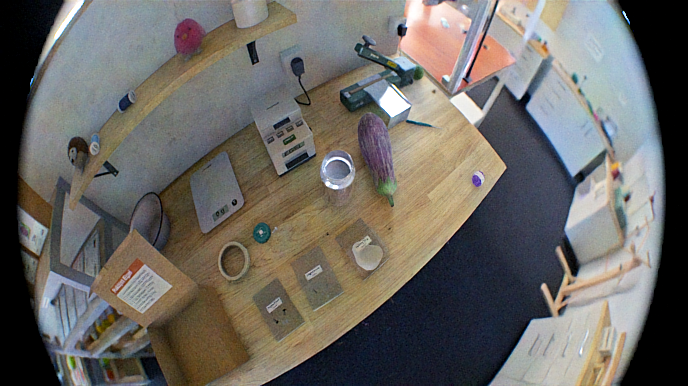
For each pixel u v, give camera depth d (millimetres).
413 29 1089
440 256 1424
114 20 167
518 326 1154
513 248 1418
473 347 1144
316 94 774
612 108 814
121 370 633
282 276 527
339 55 742
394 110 668
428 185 629
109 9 135
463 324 1222
